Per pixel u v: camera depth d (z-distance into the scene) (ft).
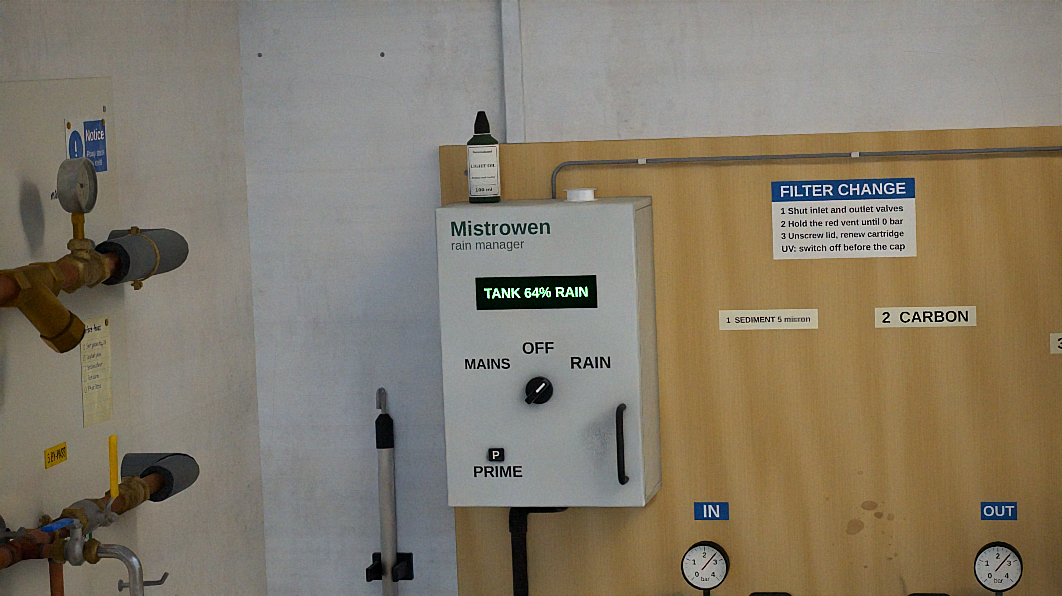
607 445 11.334
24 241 9.437
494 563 12.049
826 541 11.702
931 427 11.546
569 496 11.395
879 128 11.511
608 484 11.352
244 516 12.045
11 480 9.281
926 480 11.576
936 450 11.552
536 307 11.336
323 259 12.129
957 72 11.412
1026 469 11.475
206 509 11.520
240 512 11.988
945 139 11.400
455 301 11.414
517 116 11.810
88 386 10.013
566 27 11.766
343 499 12.232
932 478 11.569
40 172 9.596
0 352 9.206
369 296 12.100
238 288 12.021
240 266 12.056
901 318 11.523
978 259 11.424
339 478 12.225
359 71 11.996
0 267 9.220
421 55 11.925
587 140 11.800
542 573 12.004
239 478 11.983
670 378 11.778
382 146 12.010
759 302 11.653
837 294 11.574
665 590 11.886
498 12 11.826
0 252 9.223
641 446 11.307
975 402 11.493
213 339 11.657
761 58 11.591
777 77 11.584
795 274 11.605
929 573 11.617
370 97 11.998
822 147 11.520
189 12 11.421
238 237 12.035
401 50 11.943
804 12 11.528
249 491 12.125
